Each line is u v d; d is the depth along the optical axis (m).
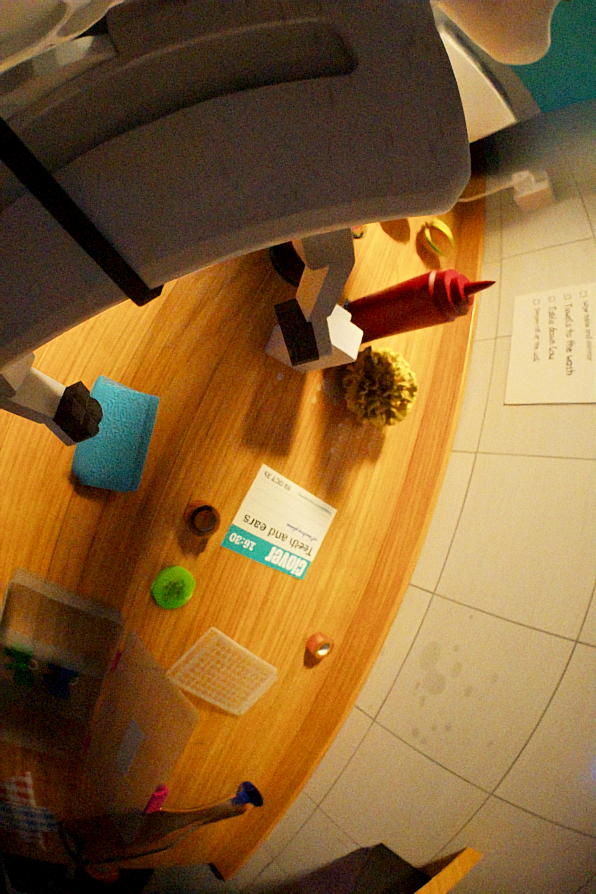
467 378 0.488
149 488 0.302
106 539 0.280
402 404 0.406
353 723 0.373
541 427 0.358
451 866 0.120
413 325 0.320
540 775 0.162
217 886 0.275
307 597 0.406
